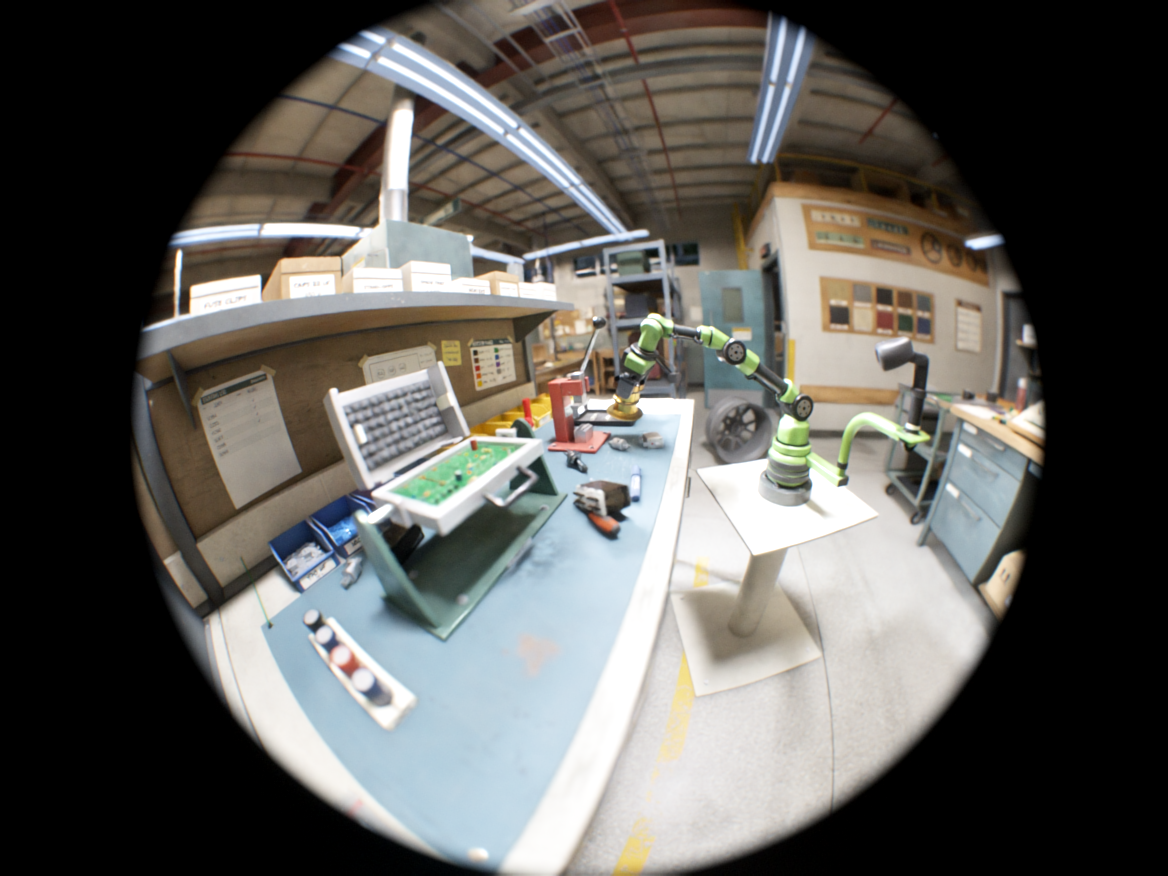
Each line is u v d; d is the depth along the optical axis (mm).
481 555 416
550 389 815
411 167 1793
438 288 605
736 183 3324
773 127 1207
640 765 518
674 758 522
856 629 743
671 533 443
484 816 81
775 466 722
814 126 1429
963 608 441
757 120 1168
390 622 283
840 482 530
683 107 1764
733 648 894
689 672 849
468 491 329
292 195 1386
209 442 262
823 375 2503
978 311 1207
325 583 328
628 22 593
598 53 1066
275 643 185
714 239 4635
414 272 533
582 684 220
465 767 125
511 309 956
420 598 272
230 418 312
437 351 907
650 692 797
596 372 5780
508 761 138
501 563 398
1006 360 1024
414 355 816
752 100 1413
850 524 552
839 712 454
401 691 182
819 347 2433
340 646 185
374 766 98
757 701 646
